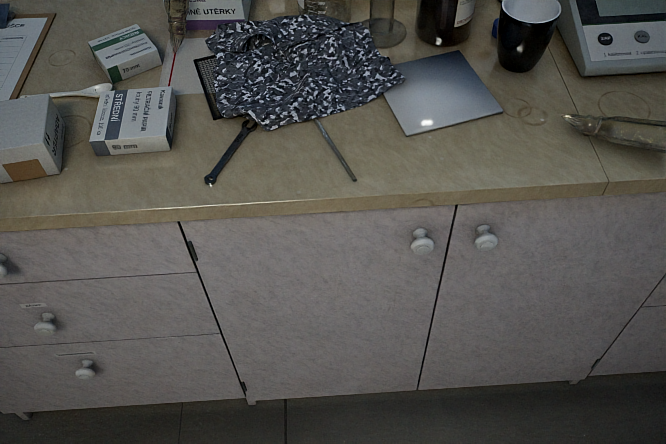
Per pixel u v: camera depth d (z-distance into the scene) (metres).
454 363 1.261
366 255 0.920
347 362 1.226
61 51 0.985
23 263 0.886
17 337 1.064
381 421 1.402
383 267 0.950
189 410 1.431
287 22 0.961
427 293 1.022
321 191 0.783
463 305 1.063
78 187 0.799
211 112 0.880
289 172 0.805
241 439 1.385
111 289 0.956
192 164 0.819
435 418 1.403
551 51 0.950
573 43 0.921
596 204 0.850
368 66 0.922
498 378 1.339
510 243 0.916
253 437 1.387
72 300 0.975
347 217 0.842
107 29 1.020
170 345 1.122
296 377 1.272
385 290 1.006
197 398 1.333
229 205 0.775
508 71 0.923
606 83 0.899
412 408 1.419
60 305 0.986
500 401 1.424
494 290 1.027
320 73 0.896
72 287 0.945
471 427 1.388
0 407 1.310
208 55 0.968
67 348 1.108
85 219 0.781
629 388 1.435
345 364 1.234
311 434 1.388
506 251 0.933
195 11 0.984
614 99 0.877
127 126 0.825
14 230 0.791
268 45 0.954
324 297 1.013
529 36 0.850
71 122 0.878
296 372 1.252
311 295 1.006
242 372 1.236
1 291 0.942
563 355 1.260
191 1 0.970
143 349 1.129
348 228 0.862
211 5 0.975
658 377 1.450
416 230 0.872
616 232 0.909
